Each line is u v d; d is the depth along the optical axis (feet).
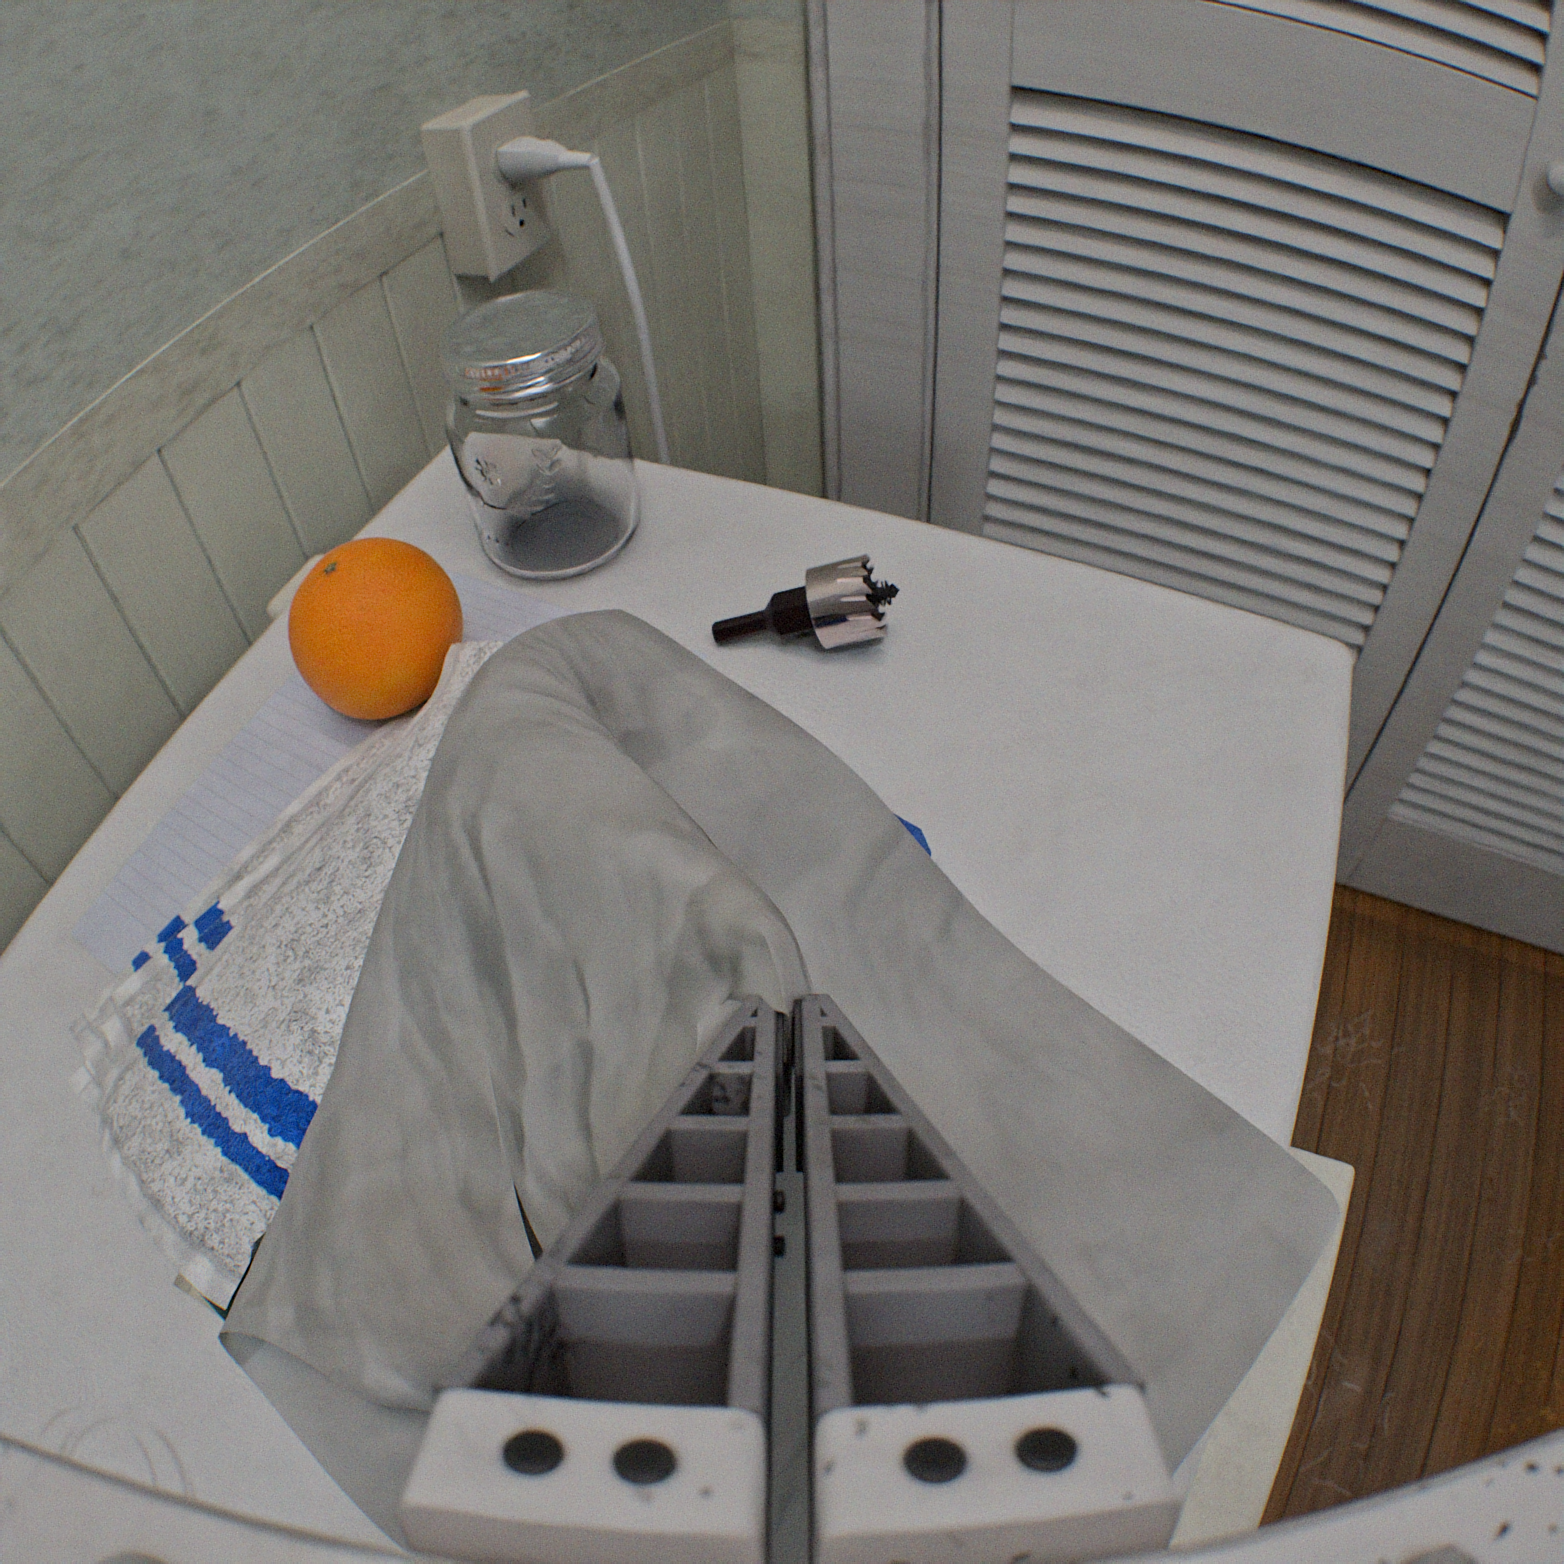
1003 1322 0.269
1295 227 2.509
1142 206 2.664
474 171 1.852
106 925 1.249
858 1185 0.326
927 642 1.502
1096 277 2.917
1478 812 3.648
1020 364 3.278
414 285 1.982
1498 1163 3.348
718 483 1.775
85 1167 1.025
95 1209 0.990
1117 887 1.222
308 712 1.482
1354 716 3.603
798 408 3.742
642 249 2.736
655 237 2.772
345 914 1.036
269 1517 0.773
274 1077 0.889
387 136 1.746
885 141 2.780
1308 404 2.904
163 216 1.360
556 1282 0.270
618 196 2.538
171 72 1.240
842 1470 0.195
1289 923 1.167
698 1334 0.271
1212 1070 1.060
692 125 2.732
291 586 1.765
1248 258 2.633
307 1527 0.771
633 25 2.303
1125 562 3.663
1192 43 2.215
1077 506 3.579
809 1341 0.279
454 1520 0.179
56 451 1.329
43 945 1.235
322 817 1.287
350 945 0.980
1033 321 3.125
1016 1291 0.266
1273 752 1.336
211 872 1.302
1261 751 1.339
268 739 1.453
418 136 1.822
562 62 2.124
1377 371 2.699
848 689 1.452
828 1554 0.178
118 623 1.557
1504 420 2.527
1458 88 1.923
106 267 1.298
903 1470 0.193
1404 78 1.988
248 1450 0.821
